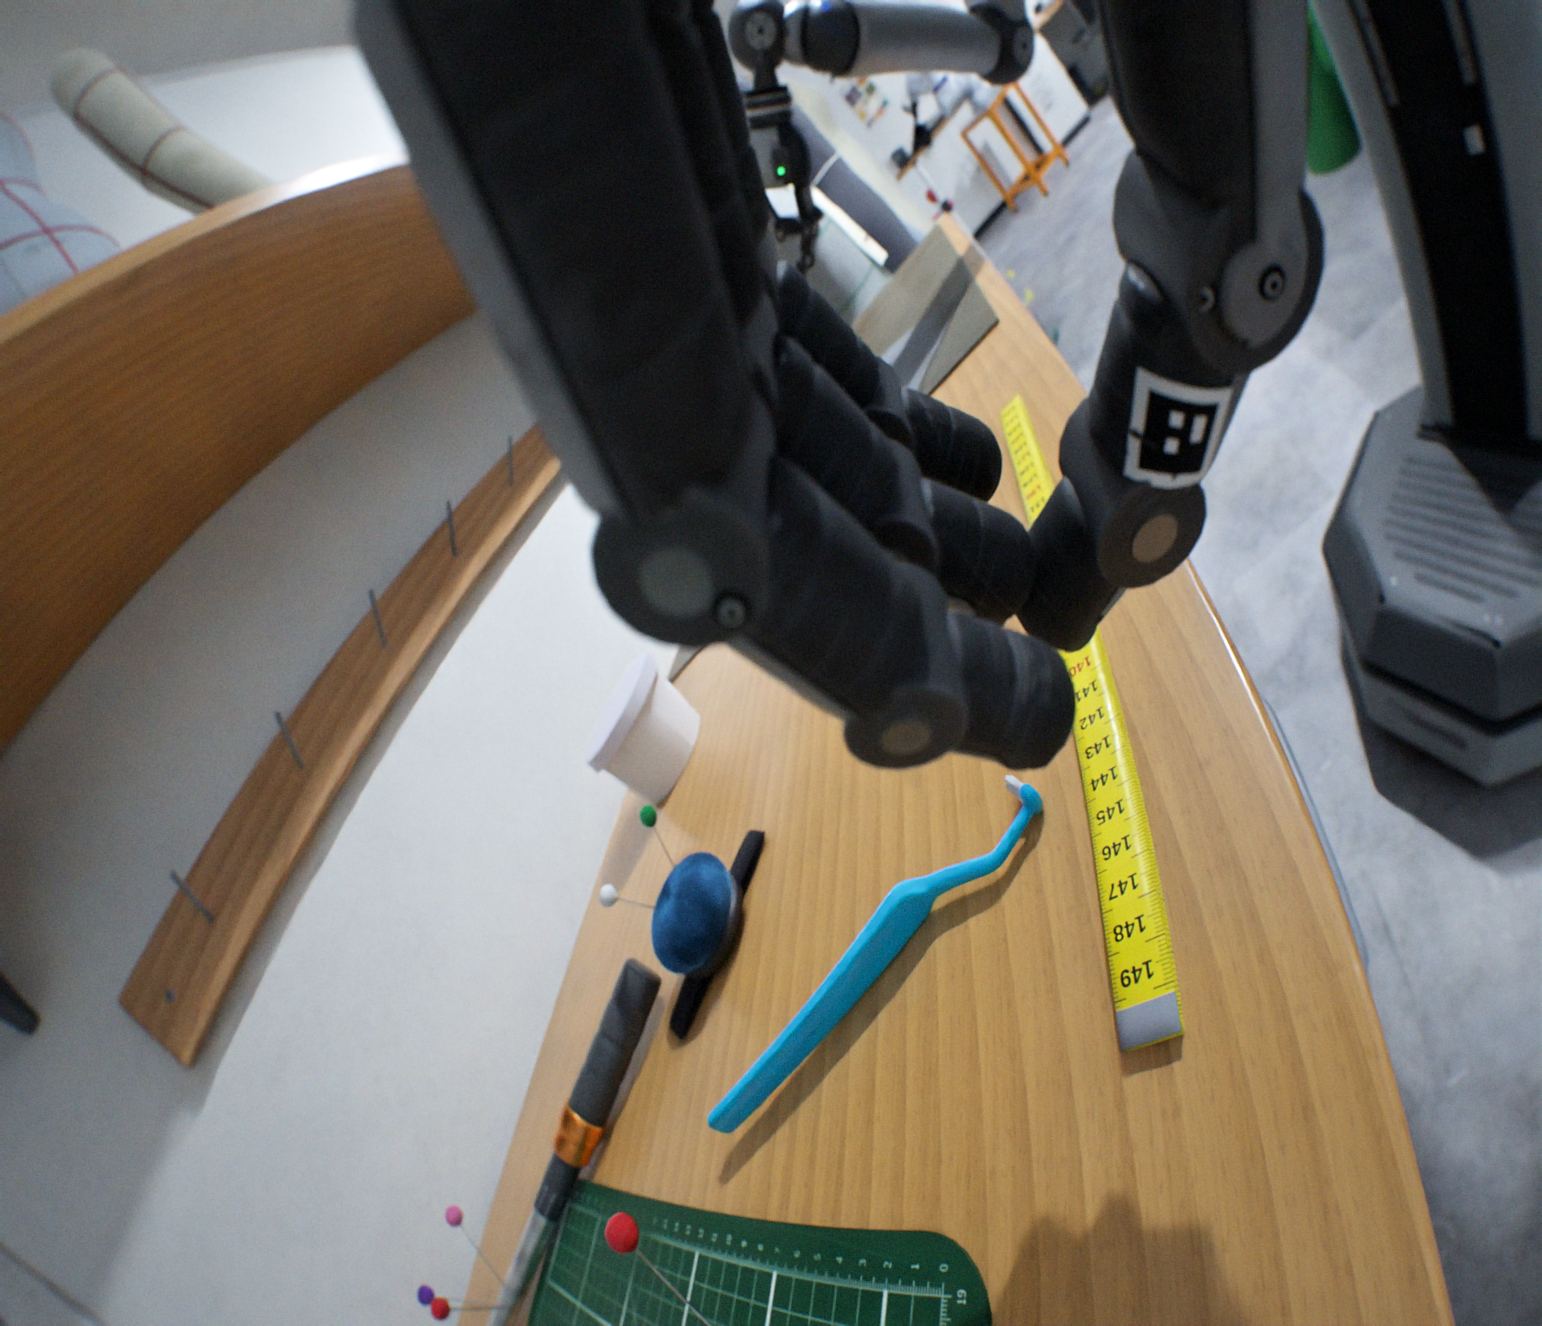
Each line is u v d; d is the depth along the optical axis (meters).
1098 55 3.293
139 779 0.291
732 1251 0.167
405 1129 0.347
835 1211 0.150
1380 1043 0.062
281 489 0.474
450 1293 0.306
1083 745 0.161
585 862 0.573
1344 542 0.604
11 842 0.193
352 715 0.441
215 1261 0.202
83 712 0.266
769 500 0.053
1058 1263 0.094
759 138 0.542
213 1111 0.249
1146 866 0.124
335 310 0.451
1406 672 0.477
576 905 0.545
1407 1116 0.357
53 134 0.303
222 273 0.279
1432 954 0.412
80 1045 0.192
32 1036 0.166
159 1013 0.238
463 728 0.537
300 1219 0.260
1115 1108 0.105
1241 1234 0.067
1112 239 2.153
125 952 0.242
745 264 0.057
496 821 0.523
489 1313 0.265
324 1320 0.235
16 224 0.167
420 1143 0.350
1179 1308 0.068
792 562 0.053
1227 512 1.077
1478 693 0.368
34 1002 0.175
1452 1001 0.364
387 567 0.540
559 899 0.535
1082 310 2.105
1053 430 0.272
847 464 0.072
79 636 0.266
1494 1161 0.241
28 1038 0.163
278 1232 0.244
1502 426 0.358
